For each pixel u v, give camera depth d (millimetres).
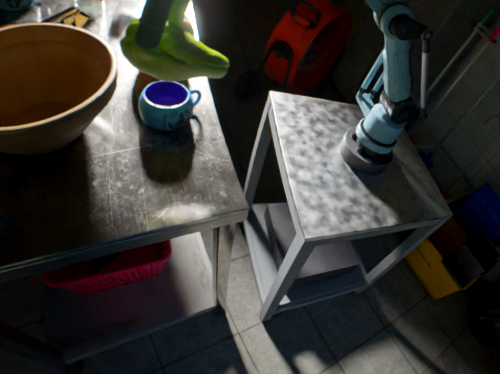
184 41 270
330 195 665
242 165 1337
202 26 1720
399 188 841
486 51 1893
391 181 838
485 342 1587
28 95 243
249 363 840
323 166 708
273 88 1776
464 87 2044
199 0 1711
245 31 2022
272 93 748
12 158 208
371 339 1207
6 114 207
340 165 748
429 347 1355
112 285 561
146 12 204
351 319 1214
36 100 257
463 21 1629
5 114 205
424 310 1492
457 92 2085
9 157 204
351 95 2107
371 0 456
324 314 1152
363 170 774
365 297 1333
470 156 2112
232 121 1450
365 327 1229
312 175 667
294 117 748
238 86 1456
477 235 1596
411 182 895
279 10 2593
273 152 1521
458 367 1368
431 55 1742
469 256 1404
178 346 716
